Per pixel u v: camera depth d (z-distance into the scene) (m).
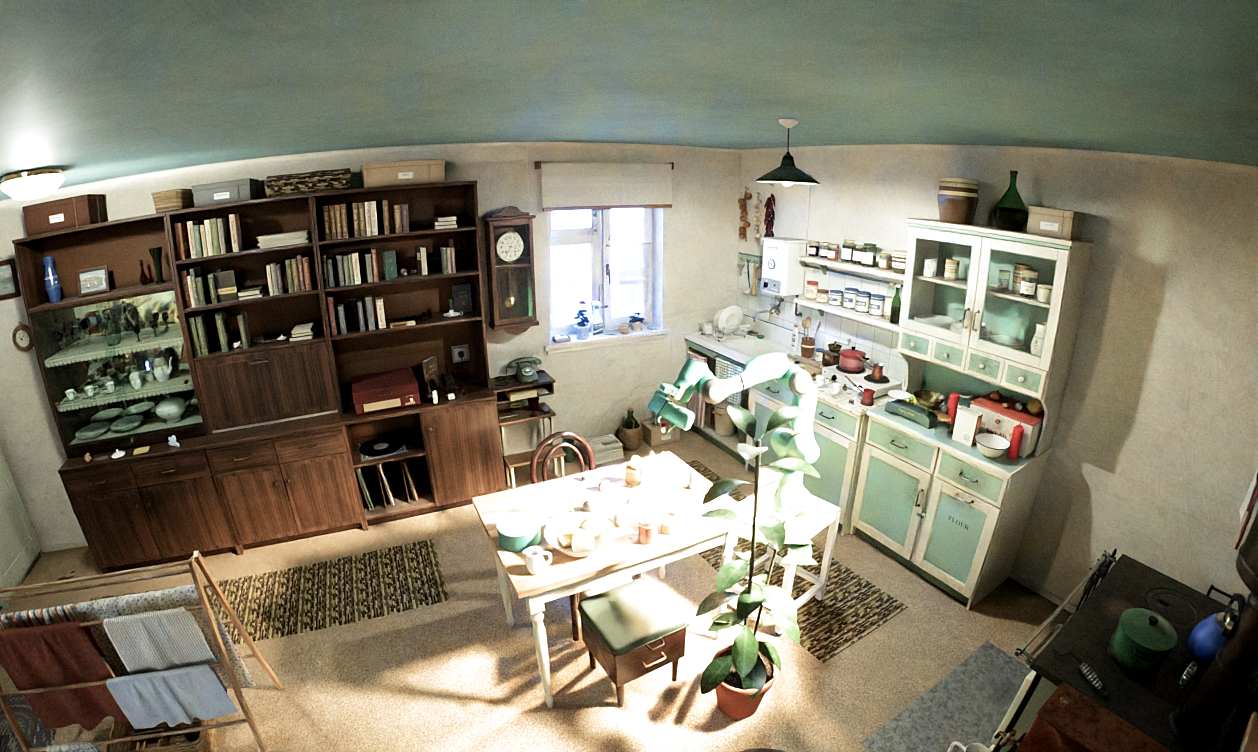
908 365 3.091
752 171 4.329
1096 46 0.742
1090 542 2.301
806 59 1.209
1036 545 2.596
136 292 2.387
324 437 3.009
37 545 2.448
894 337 3.365
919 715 1.961
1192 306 1.762
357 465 3.173
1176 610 1.322
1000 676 2.083
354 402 3.093
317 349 3.006
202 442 2.690
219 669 1.699
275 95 1.281
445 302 3.610
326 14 0.751
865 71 1.273
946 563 2.647
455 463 3.466
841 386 3.406
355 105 1.628
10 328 2.204
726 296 4.743
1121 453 2.138
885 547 3.090
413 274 3.343
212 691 1.509
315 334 3.108
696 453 4.433
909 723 1.930
